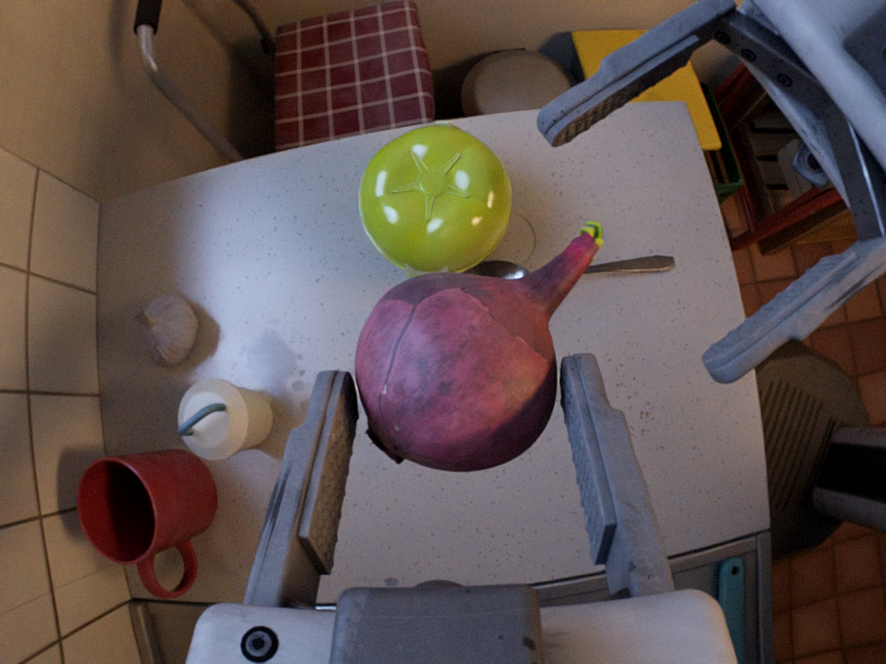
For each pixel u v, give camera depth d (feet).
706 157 4.033
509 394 0.503
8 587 0.893
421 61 2.326
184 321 1.284
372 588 0.248
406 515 1.301
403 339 0.516
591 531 0.420
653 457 1.275
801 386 3.269
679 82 2.906
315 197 1.422
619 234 1.352
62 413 1.202
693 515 1.247
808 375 3.273
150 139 1.861
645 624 0.271
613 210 1.361
